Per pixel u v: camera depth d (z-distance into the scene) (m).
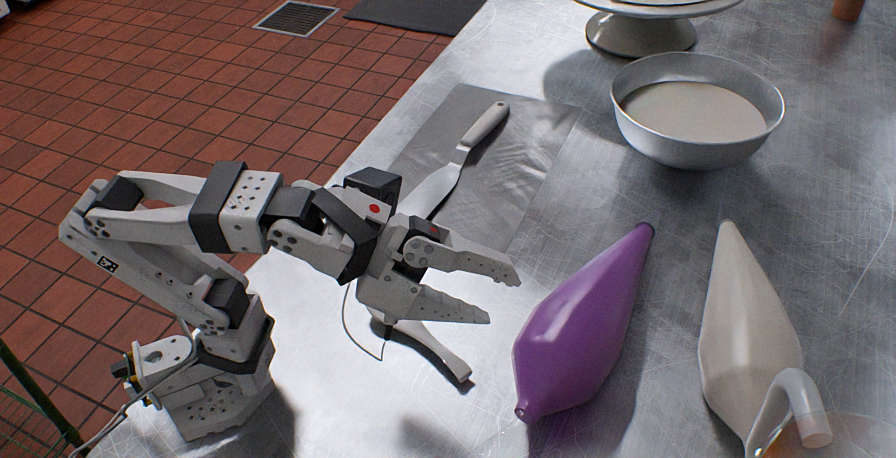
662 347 0.642
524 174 0.839
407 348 0.656
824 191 0.790
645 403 0.600
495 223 0.777
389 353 0.653
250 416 0.611
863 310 0.659
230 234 0.444
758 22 1.094
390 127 0.929
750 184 0.805
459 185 0.830
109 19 3.288
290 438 0.593
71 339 1.832
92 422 1.638
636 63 0.871
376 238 0.453
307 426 0.600
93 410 1.664
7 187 2.347
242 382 0.583
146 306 1.908
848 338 0.636
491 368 0.635
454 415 0.601
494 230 0.769
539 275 0.716
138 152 2.451
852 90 0.941
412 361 0.645
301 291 0.717
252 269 0.744
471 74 1.018
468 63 1.042
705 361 0.576
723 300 0.605
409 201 0.798
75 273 2.017
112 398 1.688
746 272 0.629
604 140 0.882
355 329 0.676
